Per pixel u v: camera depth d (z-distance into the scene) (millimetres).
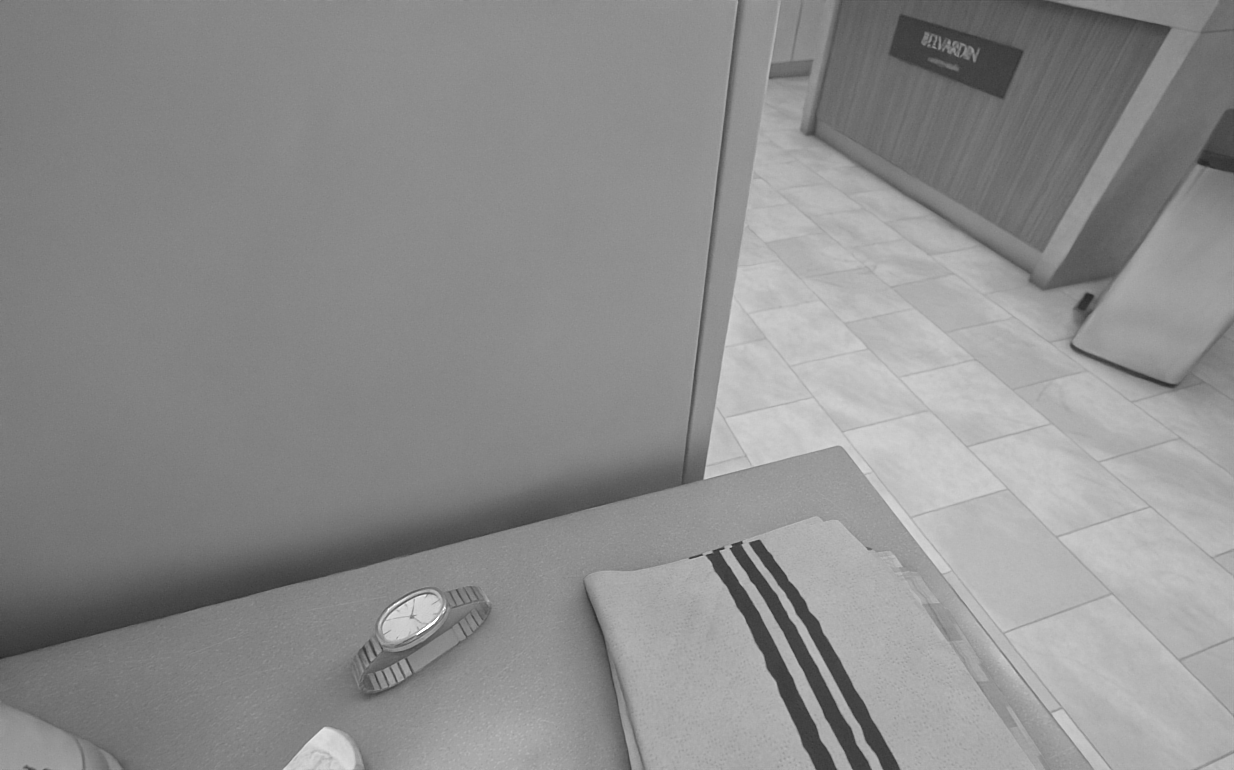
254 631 311
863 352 1864
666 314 308
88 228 202
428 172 223
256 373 259
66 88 175
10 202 190
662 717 259
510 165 231
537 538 354
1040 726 277
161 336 235
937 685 275
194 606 352
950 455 1542
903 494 1448
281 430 284
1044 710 282
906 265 2262
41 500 270
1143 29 1695
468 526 380
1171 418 1642
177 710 283
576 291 281
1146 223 2034
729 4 215
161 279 220
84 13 166
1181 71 1617
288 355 258
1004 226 2259
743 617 301
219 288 229
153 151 193
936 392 1724
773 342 1904
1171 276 1597
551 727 277
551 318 287
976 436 1592
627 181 250
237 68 184
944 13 2323
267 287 234
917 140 2587
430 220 236
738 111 246
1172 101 1683
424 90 204
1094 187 1881
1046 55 1975
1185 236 1536
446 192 230
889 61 2650
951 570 1293
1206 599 1241
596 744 271
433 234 240
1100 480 1479
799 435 1597
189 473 285
